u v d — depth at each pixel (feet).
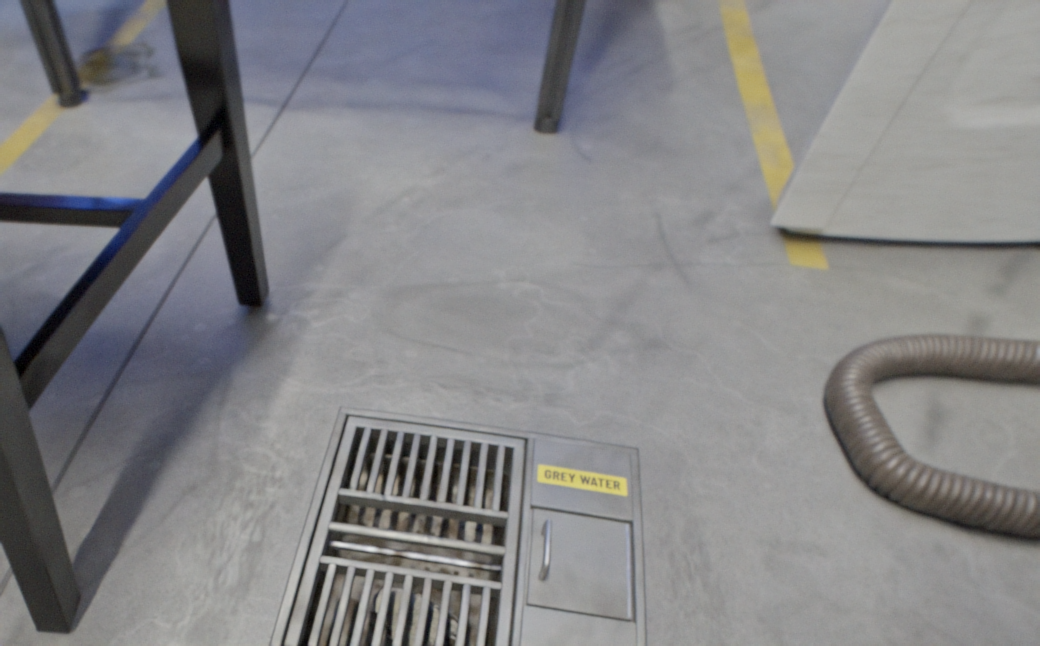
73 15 4.267
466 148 3.182
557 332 2.417
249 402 2.239
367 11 4.223
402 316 2.465
